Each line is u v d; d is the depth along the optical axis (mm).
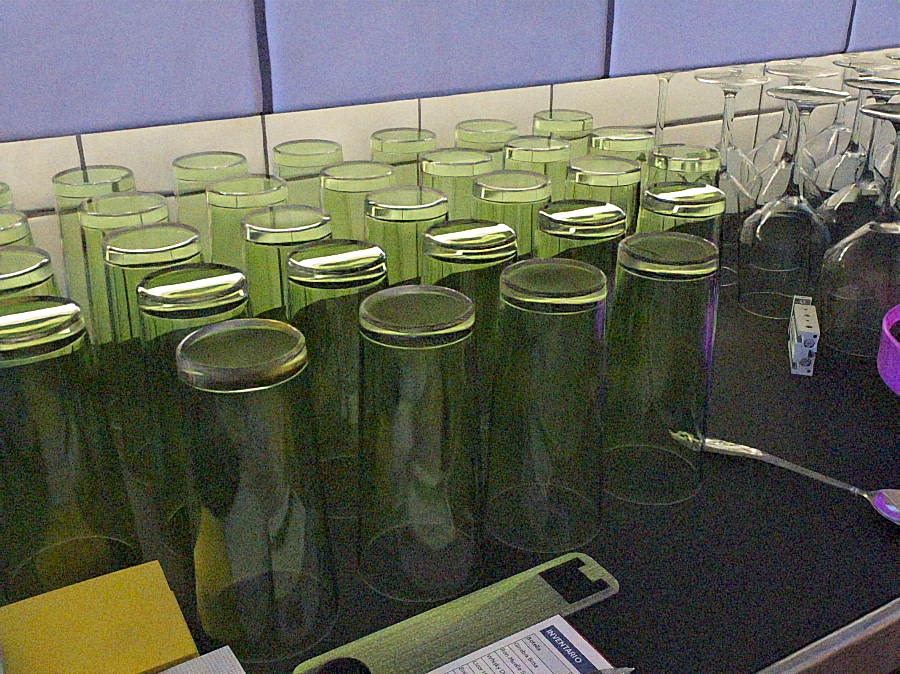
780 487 582
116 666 413
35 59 279
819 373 725
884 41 469
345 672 441
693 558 519
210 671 409
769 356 753
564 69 377
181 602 486
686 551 524
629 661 448
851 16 450
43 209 721
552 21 366
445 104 866
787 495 574
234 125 773
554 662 436
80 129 293
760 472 598
